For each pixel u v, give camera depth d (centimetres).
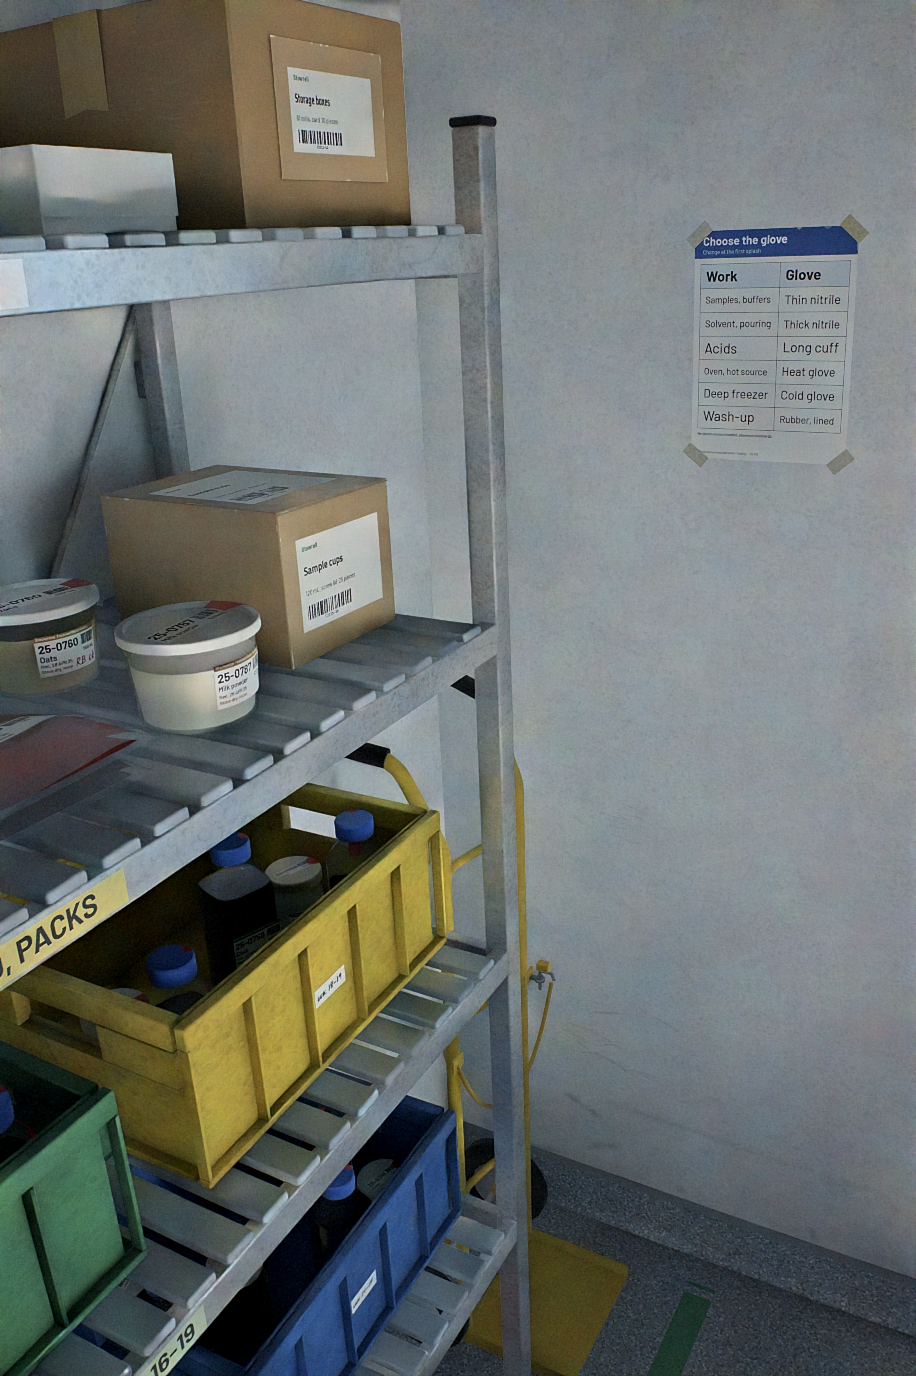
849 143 136.3
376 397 166.2
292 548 97.6
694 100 143.2
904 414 143.8
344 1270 114.9
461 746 196.0
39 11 107.0
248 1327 123.9
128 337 121.6
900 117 132.7
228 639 85.7
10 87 88.6
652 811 181.8
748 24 137.2
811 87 136.2
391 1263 124.4
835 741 162.9
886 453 146.4
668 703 173.9
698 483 160.0
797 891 174.0
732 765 172.2
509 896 124.5
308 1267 132.9
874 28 130.8
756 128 140.8
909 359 141.3
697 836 179.3
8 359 110.0
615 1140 209.4
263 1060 99.4
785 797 169.7
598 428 164.5
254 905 113.7
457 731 195.3
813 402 148.6
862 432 147.0
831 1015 178.3
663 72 143.8
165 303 121.7
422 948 123.1
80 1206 81.5
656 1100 201.4
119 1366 79.0
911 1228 184.4
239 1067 96.4
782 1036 184.1
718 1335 191.5
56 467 117.1
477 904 206.3
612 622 173.9
